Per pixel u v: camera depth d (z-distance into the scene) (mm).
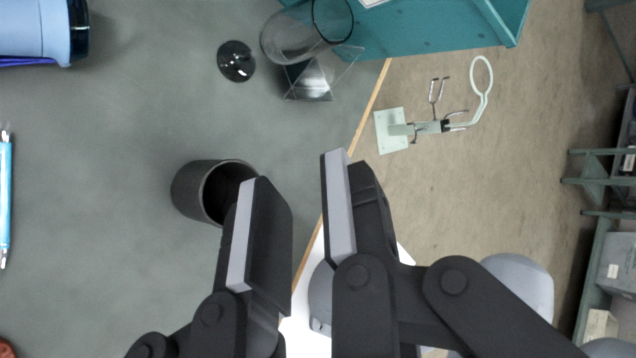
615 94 3712
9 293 417
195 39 529
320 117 656
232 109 563
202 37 535
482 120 2383
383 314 76
